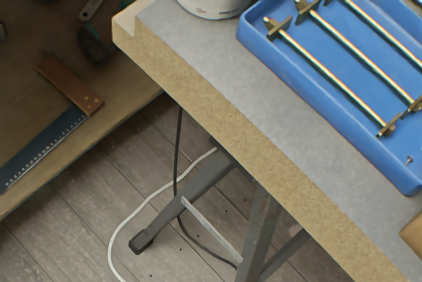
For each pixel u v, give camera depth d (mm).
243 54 489
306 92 466
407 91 480
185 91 531
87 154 1328
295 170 471
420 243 433
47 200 1301
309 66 483
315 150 468
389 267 454
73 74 1067
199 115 543
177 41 491
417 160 464
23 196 1025
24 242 1277
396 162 436
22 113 1065
